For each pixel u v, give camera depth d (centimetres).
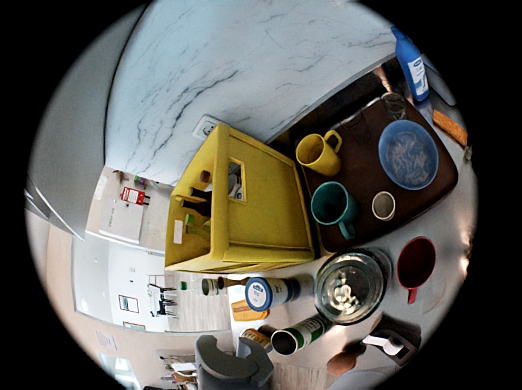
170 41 17.9
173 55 21.8
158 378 57.8
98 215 114.6
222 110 39.1
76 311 46.0
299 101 37.3
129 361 53.4
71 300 47.1
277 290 36.6
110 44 7.9
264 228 31.9
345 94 31.2
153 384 46.0
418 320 9.9
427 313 8.7
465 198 7.7
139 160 50.6
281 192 40.1
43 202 15.9
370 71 22.3
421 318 9.4
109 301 329.8
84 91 11.2
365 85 26.9
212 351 11.2
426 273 11.6
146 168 55.1
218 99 35.8
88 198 35.7
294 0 9.8
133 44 14.0
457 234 8.9
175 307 393.5
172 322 412.2
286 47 23.1
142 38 13.7
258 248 28.4
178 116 38.4
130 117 33.9
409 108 20.4
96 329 52.4
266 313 43.6
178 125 41.2
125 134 38.6
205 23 15.8
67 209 19.4
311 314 33.3
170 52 20.8
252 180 35.4
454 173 10.5
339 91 30.8
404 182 22.1
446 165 12.9
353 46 18.4
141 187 161.6
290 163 48.8
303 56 24.9
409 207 21.7
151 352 80.8
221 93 34.3
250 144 40.2
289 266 44.1
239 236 27.6
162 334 105.3
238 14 14.6
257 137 48.8
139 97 29.3
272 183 39.3
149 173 58.0
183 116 38.8
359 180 33.3
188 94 32.9
